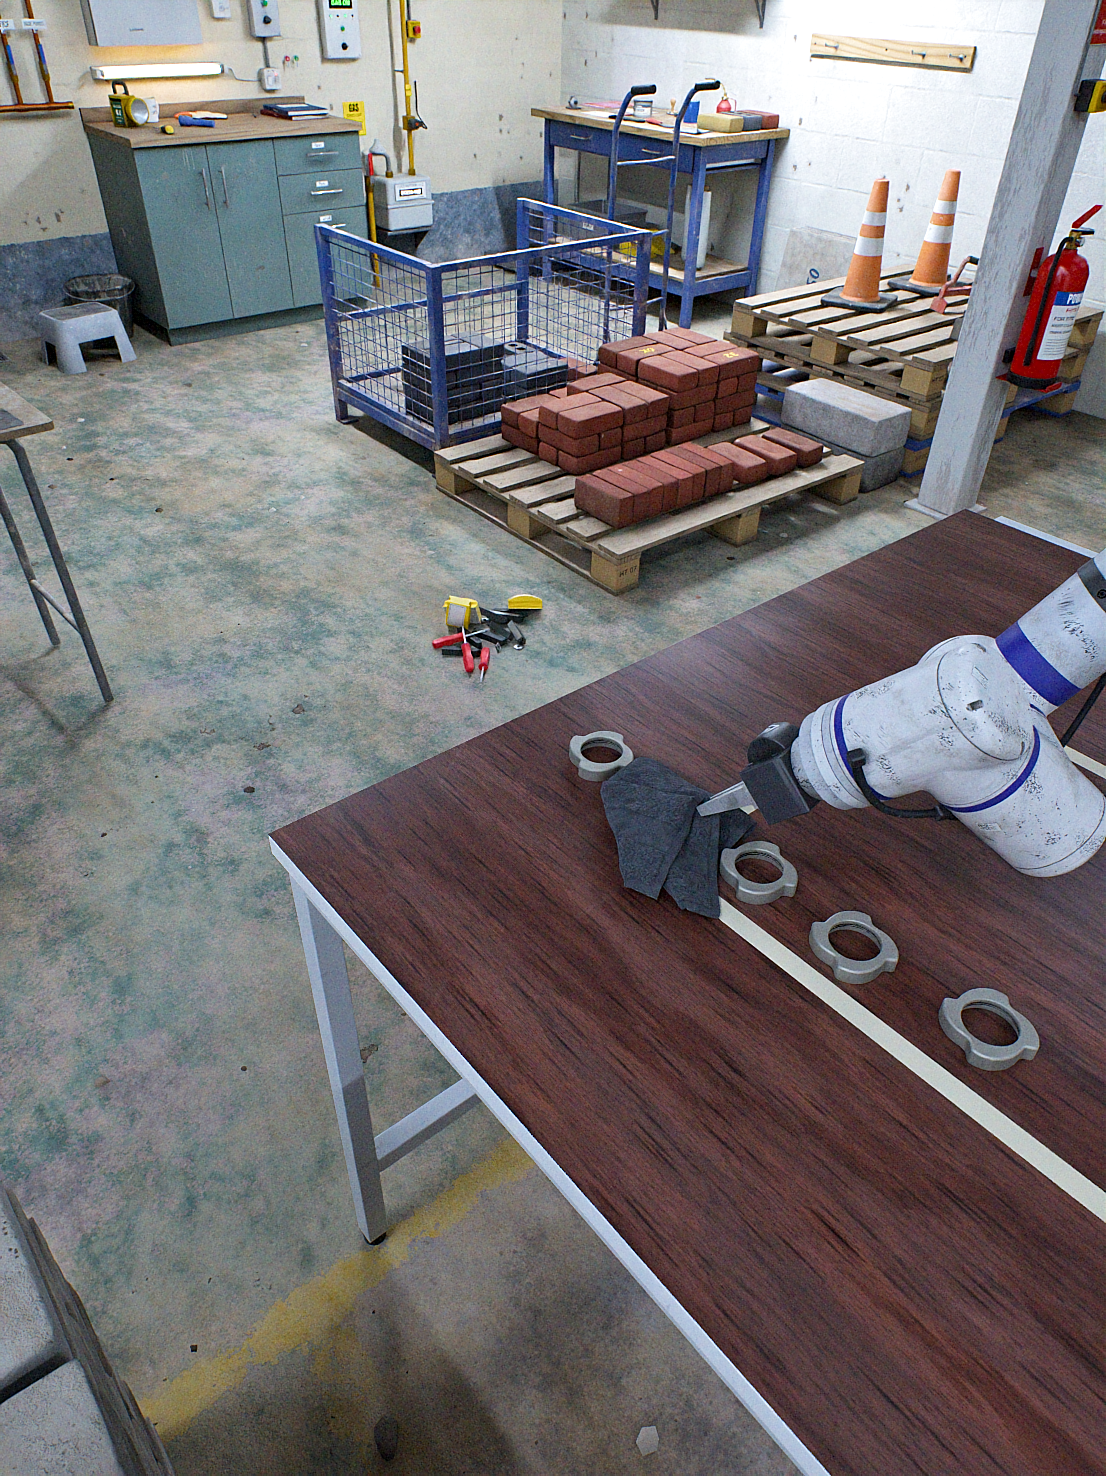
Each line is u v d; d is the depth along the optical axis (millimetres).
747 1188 766
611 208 4145
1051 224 3105
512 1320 1480
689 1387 1415
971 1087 838
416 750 2529
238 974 1968
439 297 3417
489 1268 1538
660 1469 1338
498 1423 1376
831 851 1057
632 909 987
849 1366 670
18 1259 837
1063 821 851
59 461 3891
